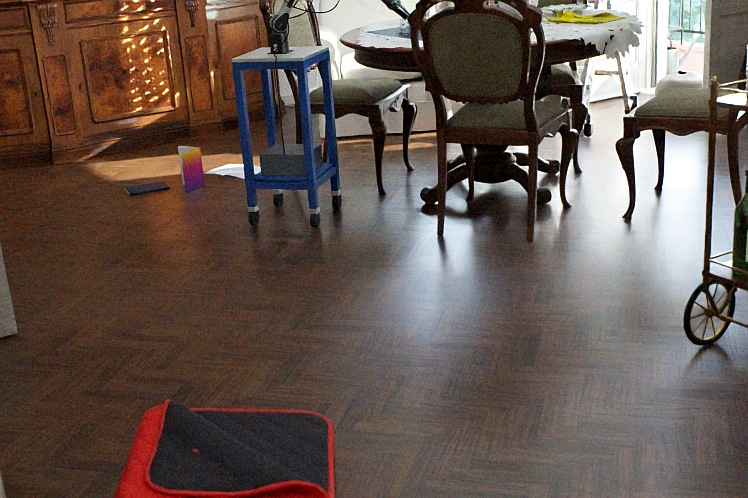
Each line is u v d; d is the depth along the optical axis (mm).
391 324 3467
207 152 6084
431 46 4032
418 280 3844
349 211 4747
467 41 3945
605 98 6731
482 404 2887
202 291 3885
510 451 2636
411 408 2892
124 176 5665
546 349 3200
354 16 6672
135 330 3565
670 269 3778
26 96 5920
